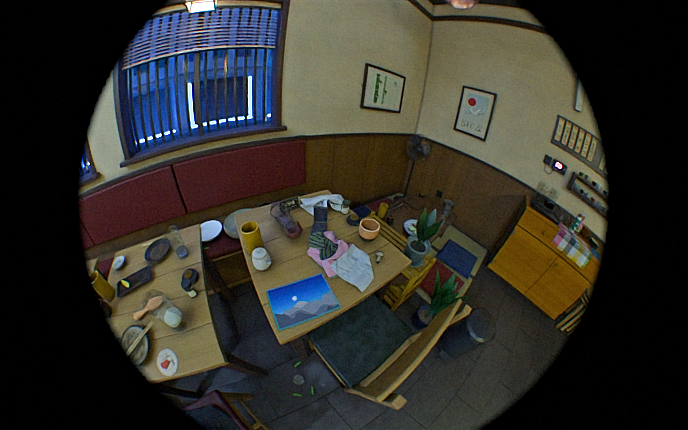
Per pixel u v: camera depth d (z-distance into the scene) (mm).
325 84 1241
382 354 564
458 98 1618
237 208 1311
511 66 965
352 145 1731
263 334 897
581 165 651
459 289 1295
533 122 1009
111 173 506
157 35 370
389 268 674
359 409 555
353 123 1602
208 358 285
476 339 625
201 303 424
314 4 796
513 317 949
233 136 993
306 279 594
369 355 560
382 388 264
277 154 1268
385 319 709
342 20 977
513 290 1203
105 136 392
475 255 1664
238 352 746
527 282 1030
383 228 1278
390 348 586
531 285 989
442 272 1411
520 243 1101
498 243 1564
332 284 593
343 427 452
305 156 1430
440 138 1988
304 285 572
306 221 874
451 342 784
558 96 671
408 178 2333
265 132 1120
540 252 925
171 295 400
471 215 1882
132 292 321
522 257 1086
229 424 207
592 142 476
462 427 324
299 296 532
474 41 1147
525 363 540
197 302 421
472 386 565
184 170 875
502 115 1272
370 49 1261
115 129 438
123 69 313
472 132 1615
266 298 507
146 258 456
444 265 1495
